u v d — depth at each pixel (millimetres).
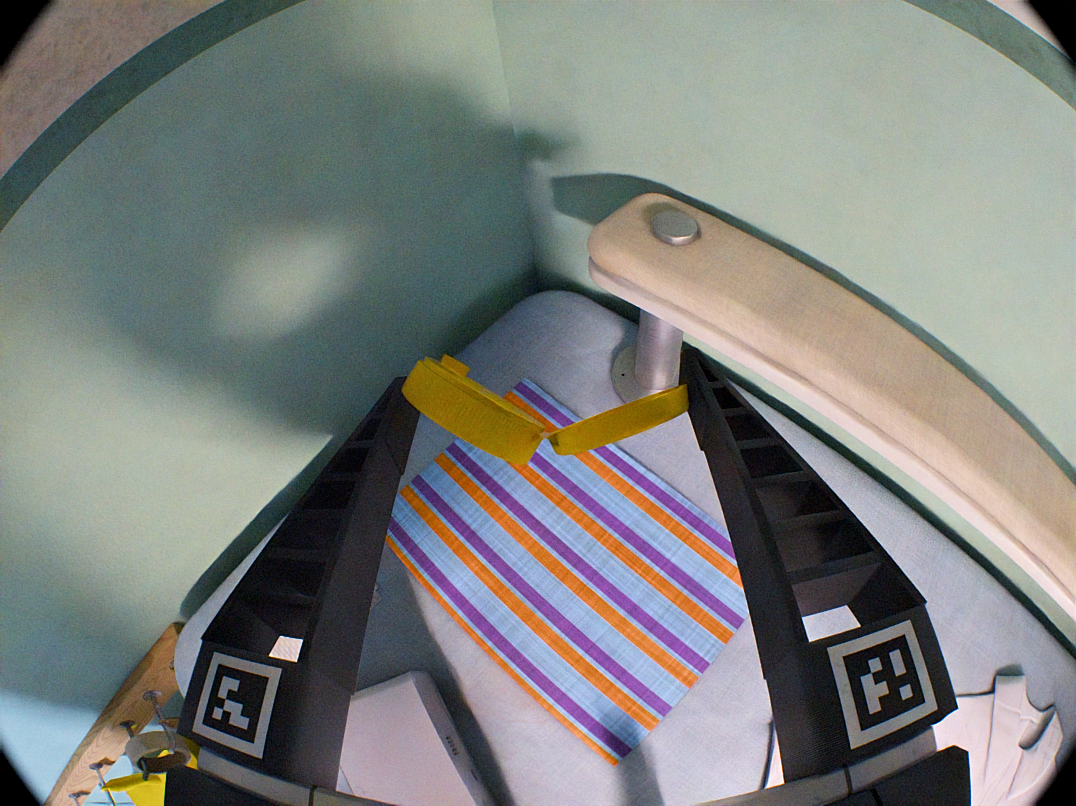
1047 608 197
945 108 119
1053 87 54
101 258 167
